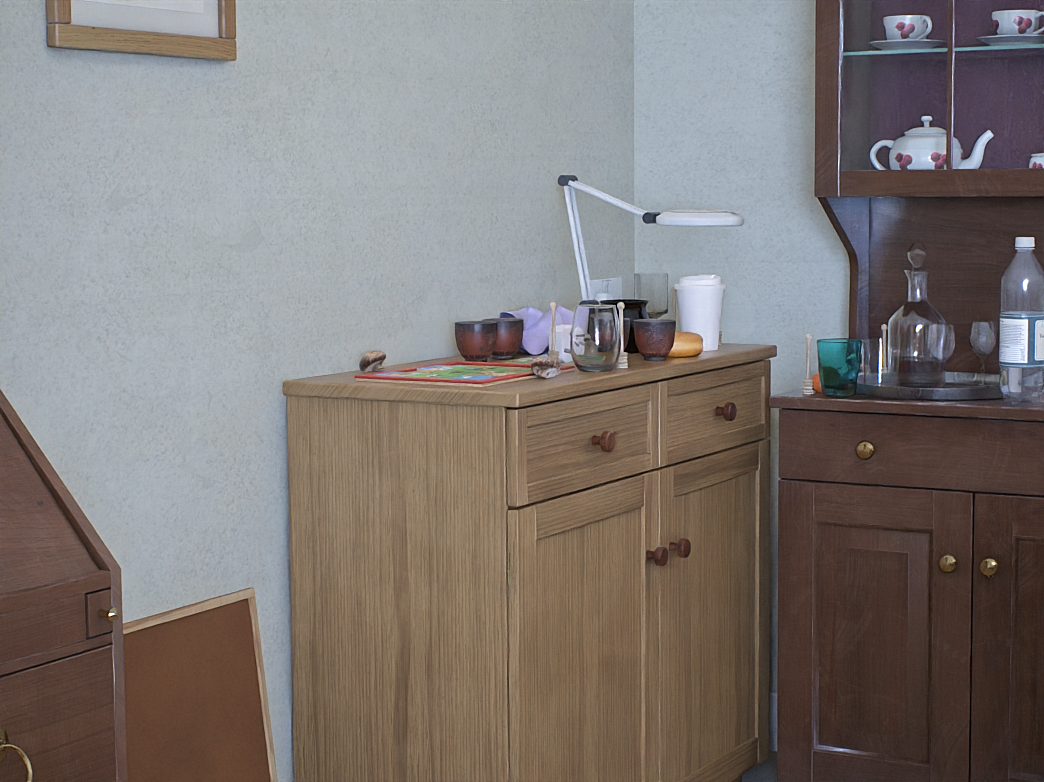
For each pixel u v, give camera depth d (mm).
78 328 2900
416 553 3203
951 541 3640
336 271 3444
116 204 2958
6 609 2176
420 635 3214
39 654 2223
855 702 3760
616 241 4329
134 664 3016
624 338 3636
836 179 3861
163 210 3049
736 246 4287
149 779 3024
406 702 3239
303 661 3332
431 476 3176
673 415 3585
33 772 2220
